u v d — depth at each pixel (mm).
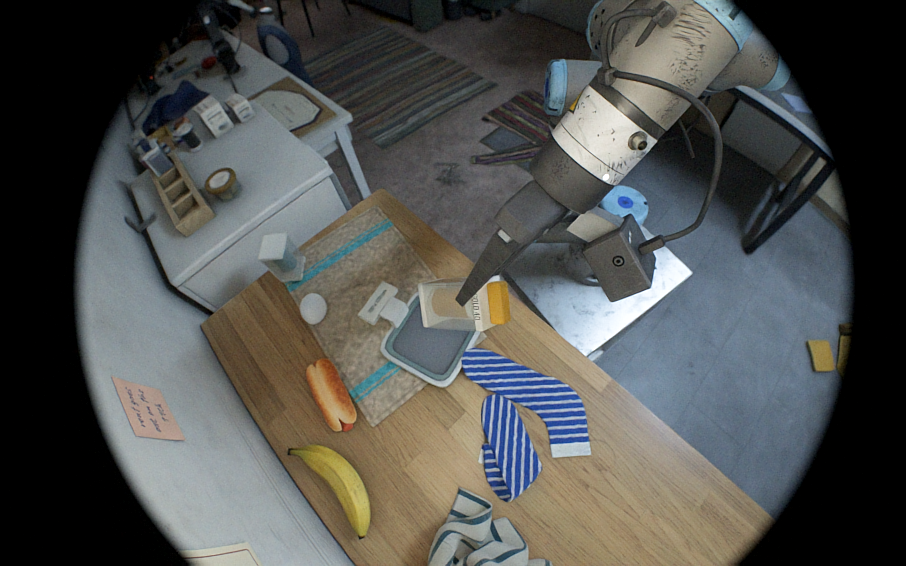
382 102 2344
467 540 422
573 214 586
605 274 243
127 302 420
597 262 242
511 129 2140
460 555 425
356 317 600
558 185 238
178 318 549
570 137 224
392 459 495
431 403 531
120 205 619
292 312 614
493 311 331
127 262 498
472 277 302
